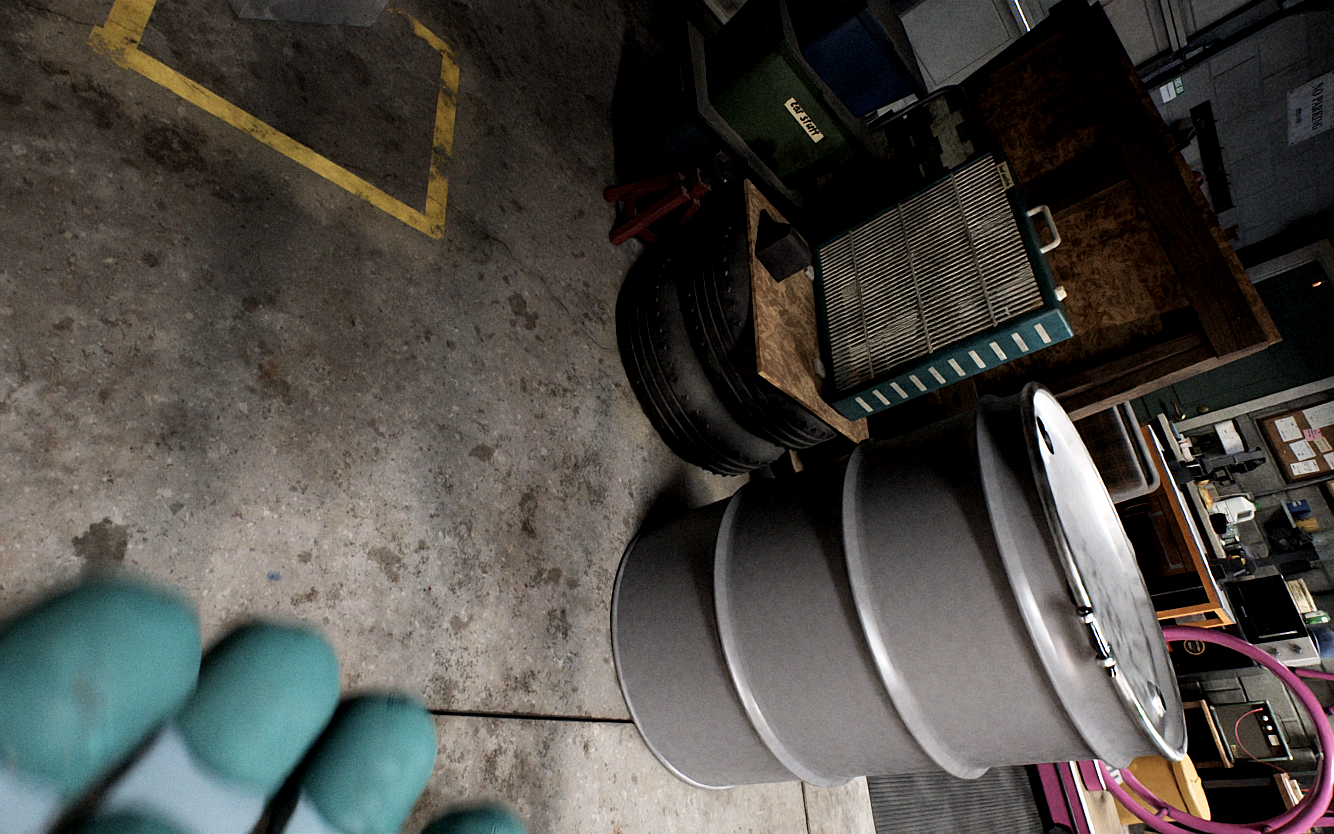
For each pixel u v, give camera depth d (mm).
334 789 93
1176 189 1709
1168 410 5120
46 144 980
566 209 1875
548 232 1781
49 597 64
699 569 1387
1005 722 1066
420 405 1305
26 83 987
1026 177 2092
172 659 66
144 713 64
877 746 1201
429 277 1429
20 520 823
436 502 1260
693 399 1723
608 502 1606
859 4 1726
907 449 1244
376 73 1512
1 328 871
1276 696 4241
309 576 1050
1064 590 969
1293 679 2602
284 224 1219
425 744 102
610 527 1582
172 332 1021
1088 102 2005
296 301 1187
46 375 890
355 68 1471
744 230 1780
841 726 1204
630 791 1369
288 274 1193
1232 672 4063
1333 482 4328
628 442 1736
